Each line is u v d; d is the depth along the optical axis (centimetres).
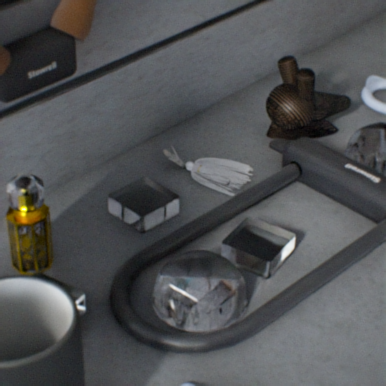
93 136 83.6
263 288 70.9
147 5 82.1
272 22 101.1
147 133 90.3
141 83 86.2
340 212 80.6
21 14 70.1
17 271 71.8
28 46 69.1
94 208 79.9
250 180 84.7
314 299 70.0
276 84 103.1
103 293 69.8
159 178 84.6
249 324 64.9
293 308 69.0
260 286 71.1
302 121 88.6
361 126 94.9
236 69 99.0
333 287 71.3
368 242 73.3
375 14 121.9
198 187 83.5
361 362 64.1
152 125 90.5
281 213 80.2
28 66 68.7
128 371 62.5
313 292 70.7
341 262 71.2
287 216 79.8
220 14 92.2
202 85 94.8
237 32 96.1
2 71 66.1
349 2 114.3
